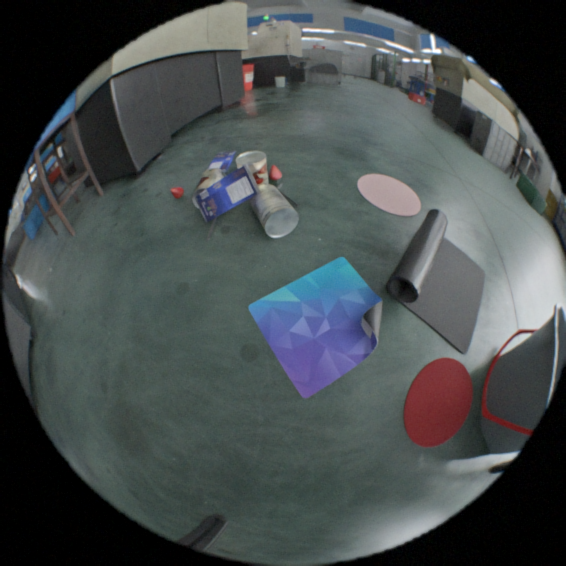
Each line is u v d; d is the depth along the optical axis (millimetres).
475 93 684
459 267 446
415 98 2669
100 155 552
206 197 497
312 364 353
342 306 407
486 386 259
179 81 613
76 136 335
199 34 349
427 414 282
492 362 301
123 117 428
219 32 453
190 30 257
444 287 418
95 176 667
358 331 381
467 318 372
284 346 371
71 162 858
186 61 531
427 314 387
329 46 3886
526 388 123
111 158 585
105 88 217
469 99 851
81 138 406
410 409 294
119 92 303
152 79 421
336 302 412
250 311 405
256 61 1750
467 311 381
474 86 582
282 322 394
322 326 388
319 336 379
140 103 468
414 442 255
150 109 551
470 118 1109
